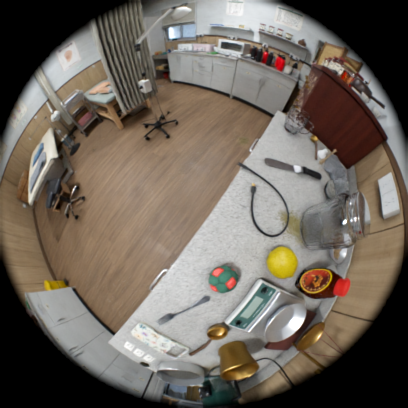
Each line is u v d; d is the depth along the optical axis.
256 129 1.576
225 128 1.547
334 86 0.189
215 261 0.291
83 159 1.392
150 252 1.058
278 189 0.355
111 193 1.226
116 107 1.522
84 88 1.231
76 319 0.405
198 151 1.407
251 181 0.360
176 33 1.090
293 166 0.385
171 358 0.167
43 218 1.033
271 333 0.171
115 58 0.525
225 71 1.374
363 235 0.109
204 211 1.195
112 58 0.521
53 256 0.871
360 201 0.133
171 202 1.214
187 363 0.157
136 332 0.193
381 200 0.135
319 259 0.281
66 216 1.056
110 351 0.340
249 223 0.322
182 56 1.343
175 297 0.256
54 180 0.760
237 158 1.392
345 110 0.229
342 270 0.223
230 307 0.248
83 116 1.383
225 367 0.104
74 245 0.993
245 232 0.314
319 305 0.216
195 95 1.844
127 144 1.448
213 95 1.857
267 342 0.190
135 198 1.217
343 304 0.128
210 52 1.201
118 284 0.921
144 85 0.822
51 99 0.583
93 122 1.704
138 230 1.117
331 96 0.241
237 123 1.595
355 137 0.269
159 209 1.189
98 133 1.566
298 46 0.525
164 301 0.250
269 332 0.174
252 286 0.268
